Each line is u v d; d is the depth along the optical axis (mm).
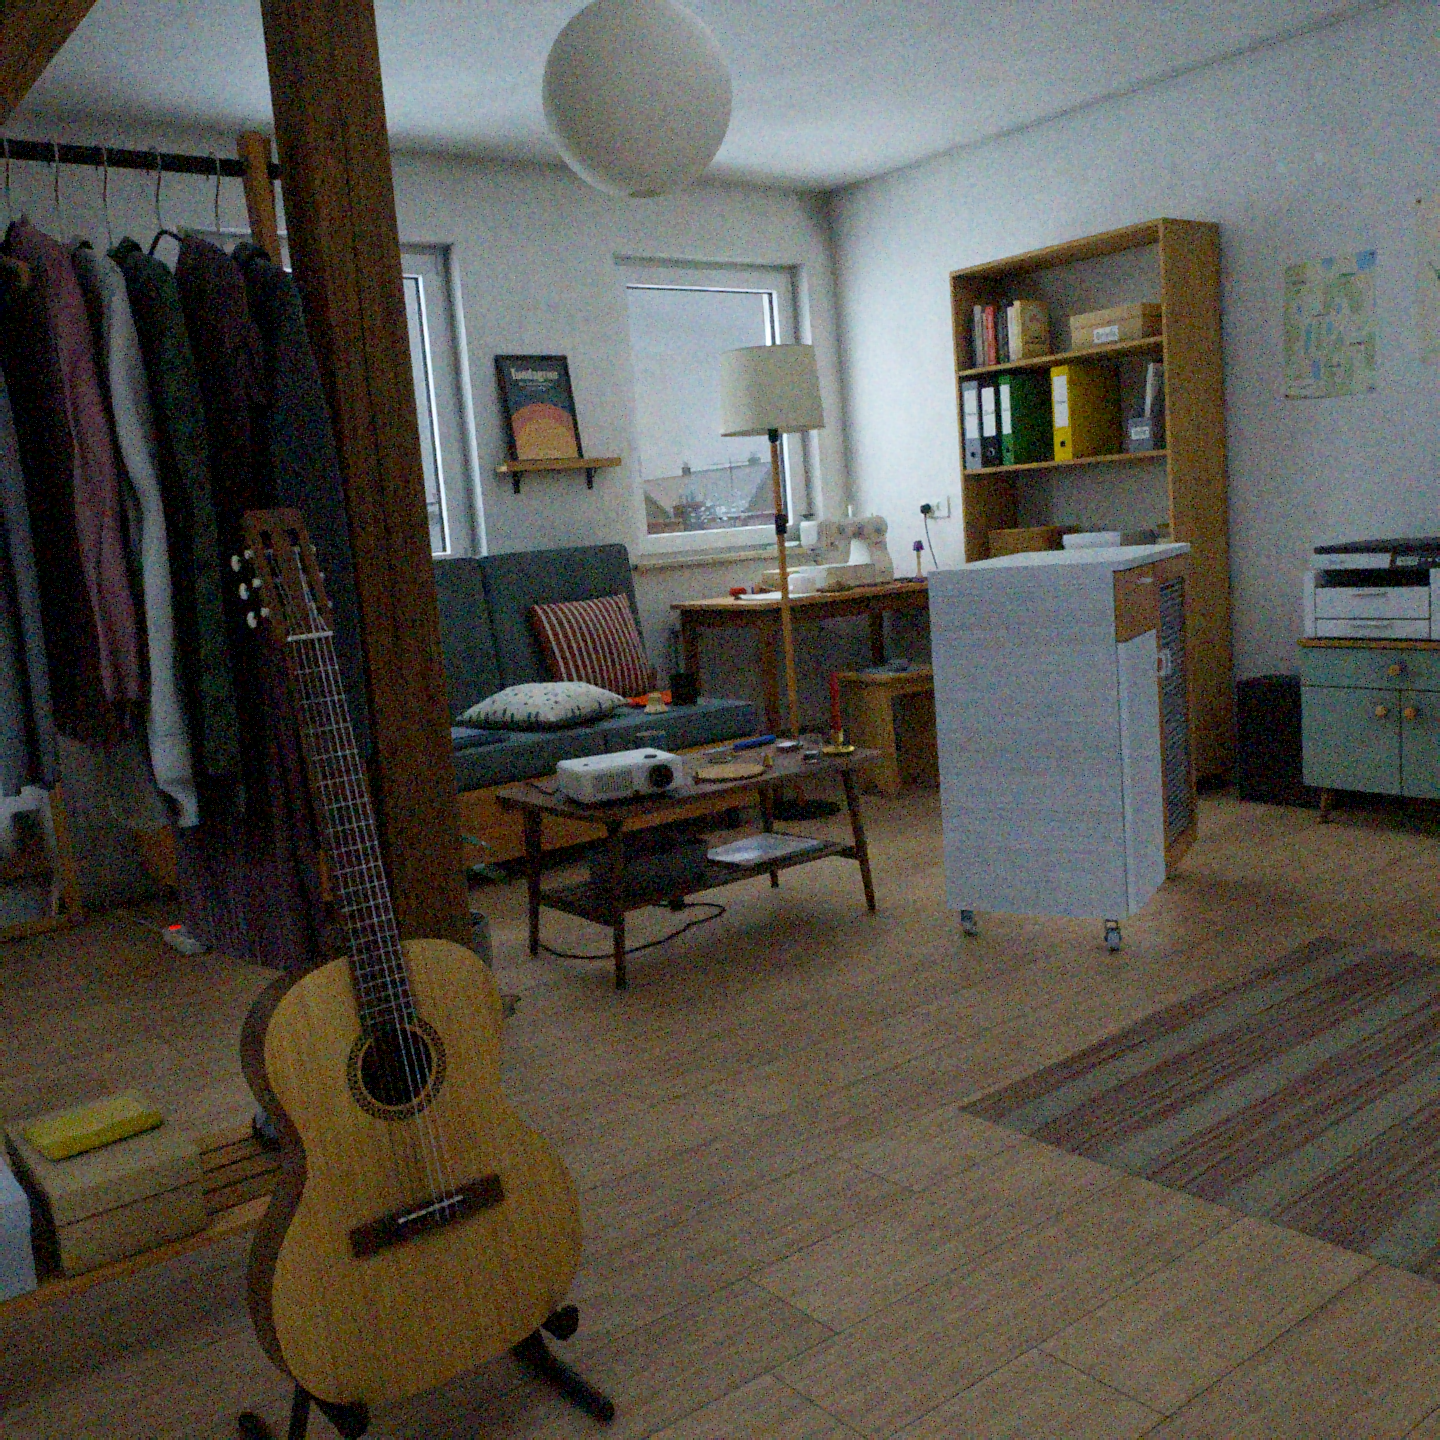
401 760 2072
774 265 6040
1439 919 3278
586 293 5393
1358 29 4226
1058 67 4571
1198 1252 1940
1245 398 4688
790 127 5024
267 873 1938
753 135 5090
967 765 3318
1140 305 4621
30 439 1747
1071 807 3214
